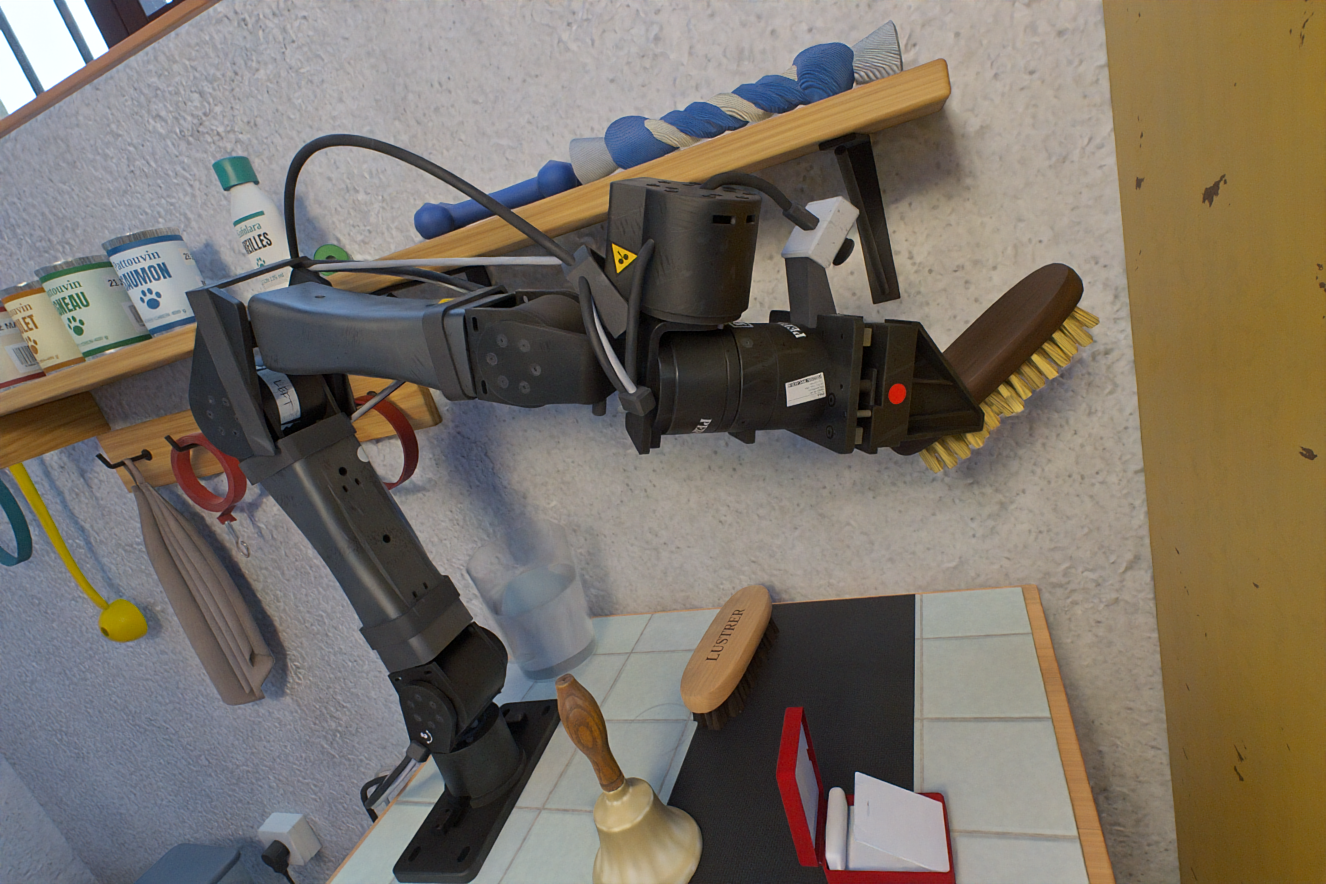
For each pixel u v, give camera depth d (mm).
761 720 586
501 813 562
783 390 372
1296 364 294
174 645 1197
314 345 435
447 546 903
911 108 405
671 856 465
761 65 575
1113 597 659
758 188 367
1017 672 554
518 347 374
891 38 461
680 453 742
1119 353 577
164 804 1448
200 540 986
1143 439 575
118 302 779
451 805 587
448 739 543
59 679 1374
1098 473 619
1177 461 489
